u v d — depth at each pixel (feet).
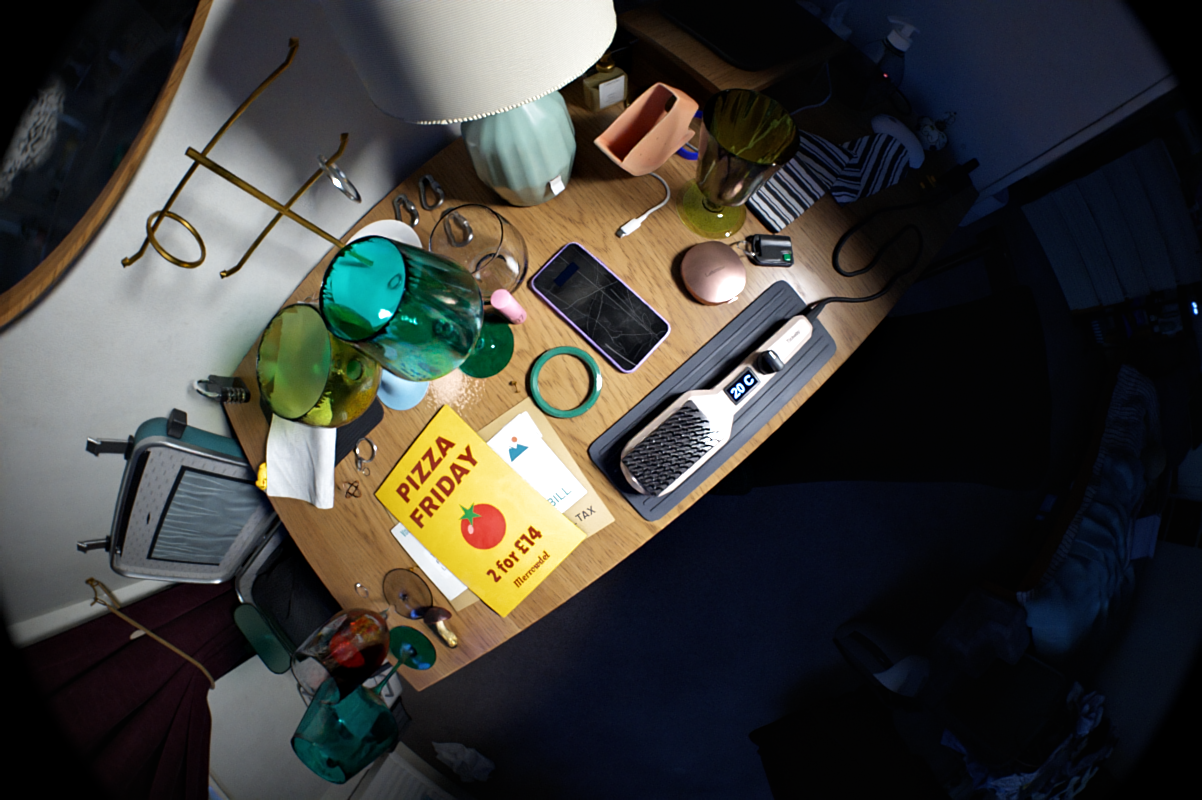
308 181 0.822
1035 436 1.144
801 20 1.120
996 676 2.755
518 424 1.365
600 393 1.383
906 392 1.908
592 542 1.365
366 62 0.491
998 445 1.312
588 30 0.582
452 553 1.342
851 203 1.411
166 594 1.459
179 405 1.216
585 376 1.385
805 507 3.801
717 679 3.728
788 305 1.381
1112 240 2.239
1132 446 2.173
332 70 0.784
